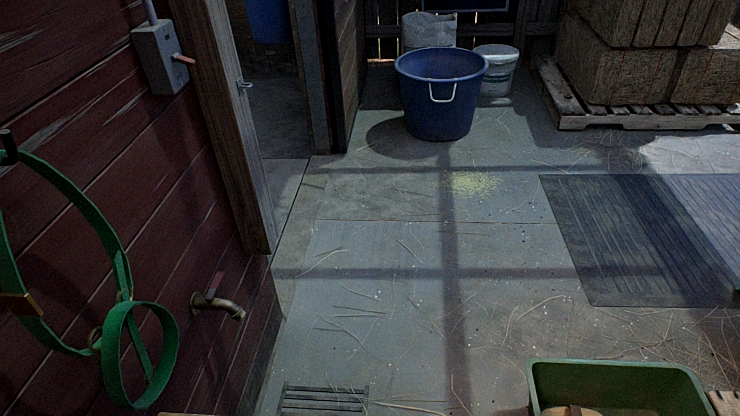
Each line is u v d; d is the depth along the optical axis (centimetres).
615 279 181.0
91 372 69.6
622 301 172.9
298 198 235.8
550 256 194.6
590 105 276.6
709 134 268.2
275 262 199.0
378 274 190.7
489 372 152.8
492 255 196.6
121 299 65.2
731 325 163.2
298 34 225.6
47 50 60.5
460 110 260.8
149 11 77.5
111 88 73.2
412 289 183.3
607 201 220.6
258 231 124.8
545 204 222.8
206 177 106.4
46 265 60.9
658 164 245.9
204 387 107.1
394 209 225.0
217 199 112.6
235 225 124.0
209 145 107.7
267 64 372.8
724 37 261.2
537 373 135.4
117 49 75.5
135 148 79.6
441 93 250.5
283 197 237.0
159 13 86.3
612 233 202.5
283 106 324.3
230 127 105.0
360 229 214.1
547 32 344.9
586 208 217.1
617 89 266.0
